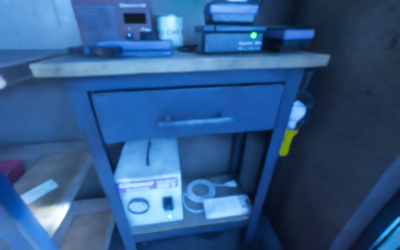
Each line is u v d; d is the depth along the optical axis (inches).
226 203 29.23
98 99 14.95
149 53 14.68
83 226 30.36
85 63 13.08
